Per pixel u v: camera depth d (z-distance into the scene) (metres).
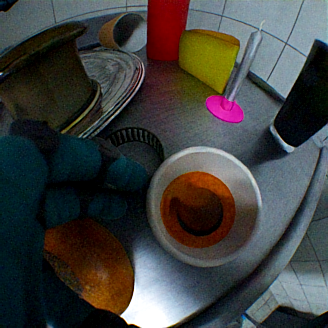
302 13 0.094
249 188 0.070
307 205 0.098
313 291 0.229
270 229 0.097
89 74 0.157
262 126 0.164
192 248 0.065
